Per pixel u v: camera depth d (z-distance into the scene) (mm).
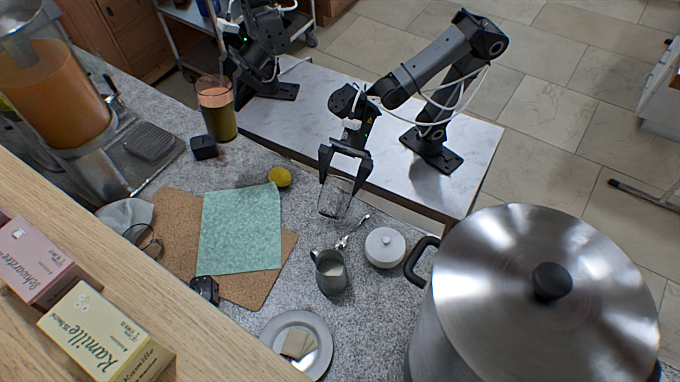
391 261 989
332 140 1011
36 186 716
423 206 1157
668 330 1789
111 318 500
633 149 2355
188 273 1053
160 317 575
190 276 1048
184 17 2327
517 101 2609
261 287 1023
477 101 2625
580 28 3000
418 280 604
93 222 669
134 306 586
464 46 940
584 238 547
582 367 456
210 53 2697
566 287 473
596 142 2395
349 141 1010
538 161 2335
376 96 1048
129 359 471
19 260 549
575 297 493
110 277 613
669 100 2234
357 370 909
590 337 468
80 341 486
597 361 459
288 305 999
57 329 495
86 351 479
